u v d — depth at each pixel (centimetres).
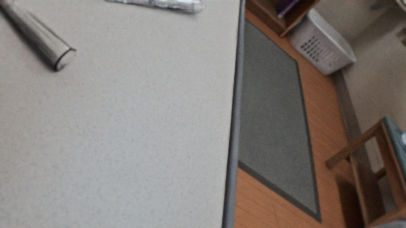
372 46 316.5
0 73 8.9
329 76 337.9
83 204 8.4
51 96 9.6
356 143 213.0
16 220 7.1
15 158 7.9
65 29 11.5
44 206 7.7
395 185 173.2
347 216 204.6
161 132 11.6
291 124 225.4
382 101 269.2
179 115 12.7
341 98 313.1
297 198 181.5
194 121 13.0
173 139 11.8
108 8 13.8
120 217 8.8
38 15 11.1
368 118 272.3
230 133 14.1
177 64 14.5
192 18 17.7
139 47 13.5
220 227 10.8
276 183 177.6
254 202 159.1
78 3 12.8
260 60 253.0
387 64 286.7
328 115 276.7
